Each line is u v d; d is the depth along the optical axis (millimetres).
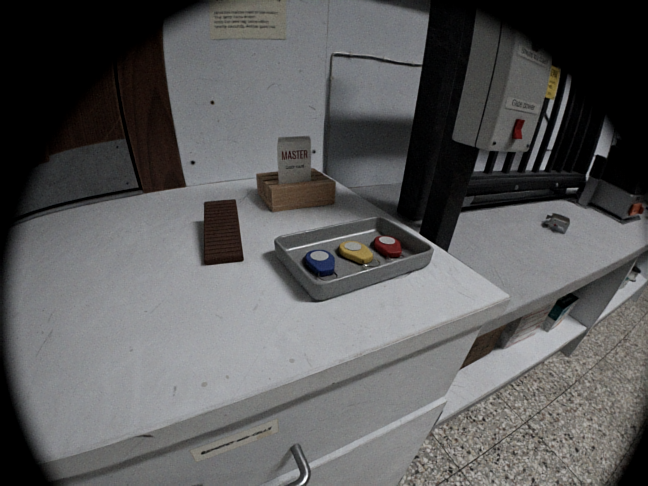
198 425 179
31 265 287
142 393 180
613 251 621
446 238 468
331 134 683
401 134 766
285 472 308
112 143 393
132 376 189
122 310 239
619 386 984
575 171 897
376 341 229
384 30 580
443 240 468
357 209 439
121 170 422
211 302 254
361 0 519
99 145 386
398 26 585
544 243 610
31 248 316
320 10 405
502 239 605
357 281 268
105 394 177
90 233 347
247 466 260
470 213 709
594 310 965
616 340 1188
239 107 450
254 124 477
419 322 249
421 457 783
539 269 517
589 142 819
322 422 274
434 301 273
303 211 421
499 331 804
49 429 152
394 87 676
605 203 845
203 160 474
